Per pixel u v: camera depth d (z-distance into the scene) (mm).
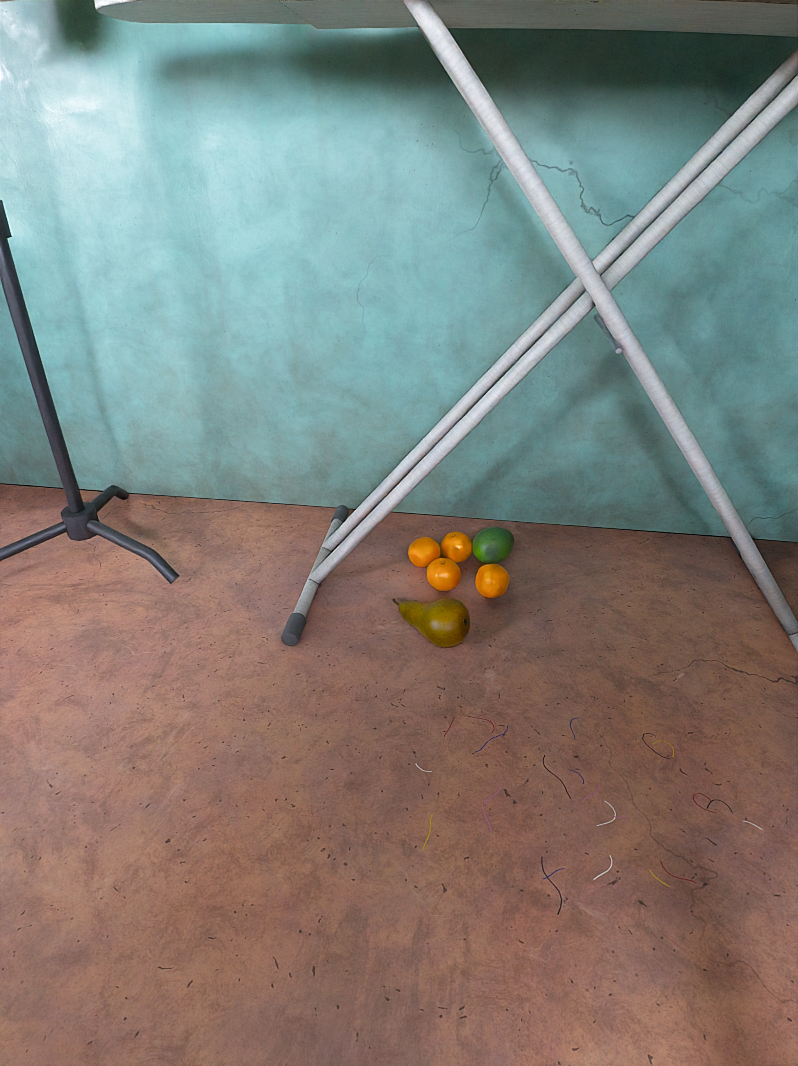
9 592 1048
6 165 1020
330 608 1022
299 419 1209
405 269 1034
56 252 1091
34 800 708
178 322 1134
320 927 595
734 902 613
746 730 806
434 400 1151
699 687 873
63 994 537
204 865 647
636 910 609
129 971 556
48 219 1061
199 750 775
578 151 908
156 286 1103
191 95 930
